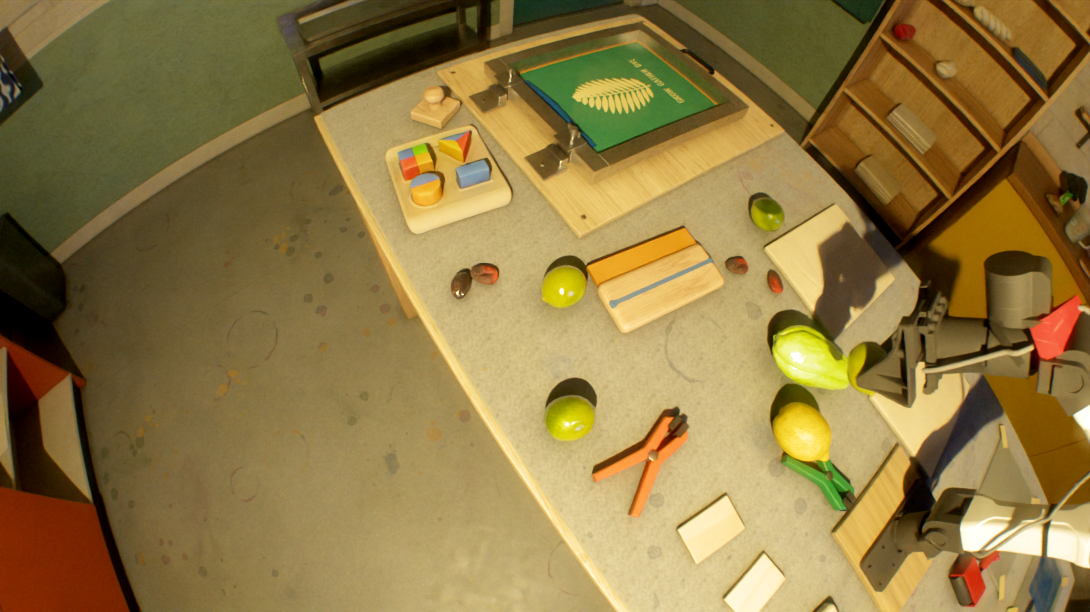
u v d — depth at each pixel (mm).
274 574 1109
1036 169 1121
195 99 1508
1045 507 268
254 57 1563
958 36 1256
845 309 665
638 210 720
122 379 1292
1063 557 218
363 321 1517
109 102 1190
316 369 1423
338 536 1197
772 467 552
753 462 553
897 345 356
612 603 475
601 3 2620
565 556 1245
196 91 1483
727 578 483
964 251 1395
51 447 1010
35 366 982
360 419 1368
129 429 1217
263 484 1231
